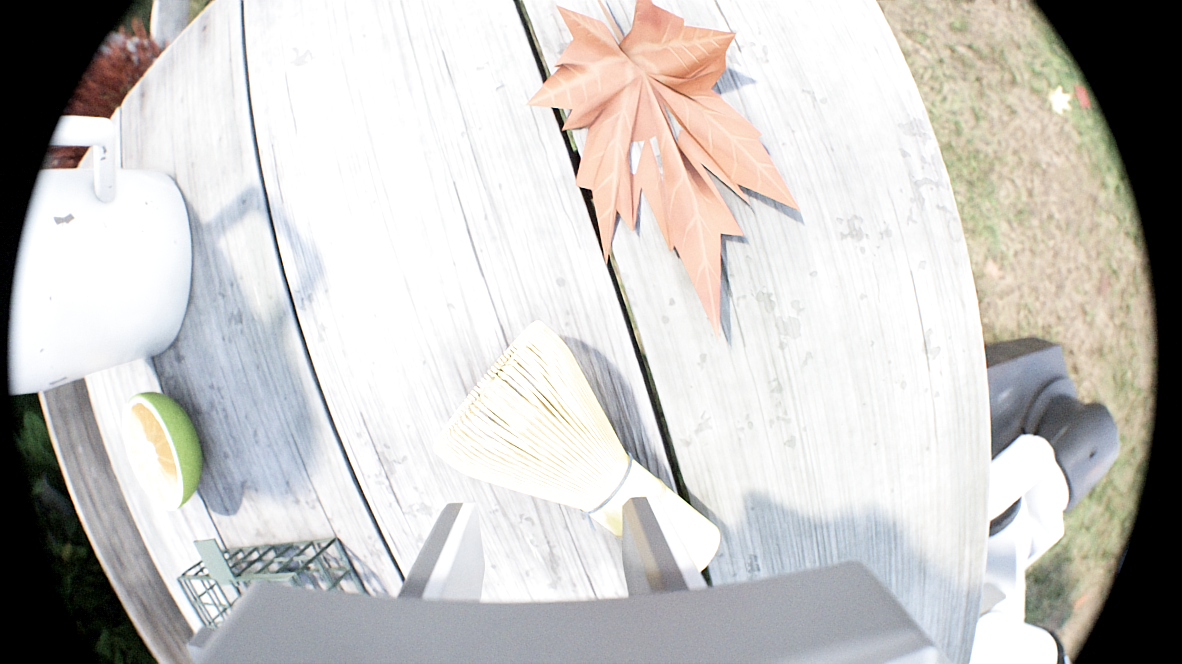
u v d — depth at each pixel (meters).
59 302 0.141
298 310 0.229
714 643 0.052
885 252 0.180
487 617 0.058
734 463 0.208
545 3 0.181
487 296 0.211
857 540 0.205
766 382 0.199
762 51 0.172
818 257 0.186
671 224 0.187
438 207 0.207
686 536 0.189
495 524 0.233
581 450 0.184
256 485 0.259
